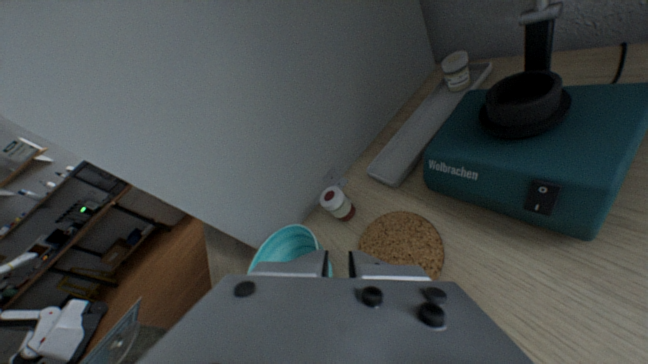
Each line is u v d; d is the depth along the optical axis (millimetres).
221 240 480
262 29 246
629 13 250
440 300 58
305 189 350
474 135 212
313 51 286
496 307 177
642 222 161
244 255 402
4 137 2426
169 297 2088
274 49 260
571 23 288
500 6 324
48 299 3008
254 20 240
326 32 287
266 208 323
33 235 2798
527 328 161
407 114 386
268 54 258
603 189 138
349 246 288
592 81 243
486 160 190
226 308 56
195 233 2626
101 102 197
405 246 241
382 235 264
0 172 2490
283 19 255
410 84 402
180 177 250
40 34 168
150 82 210
